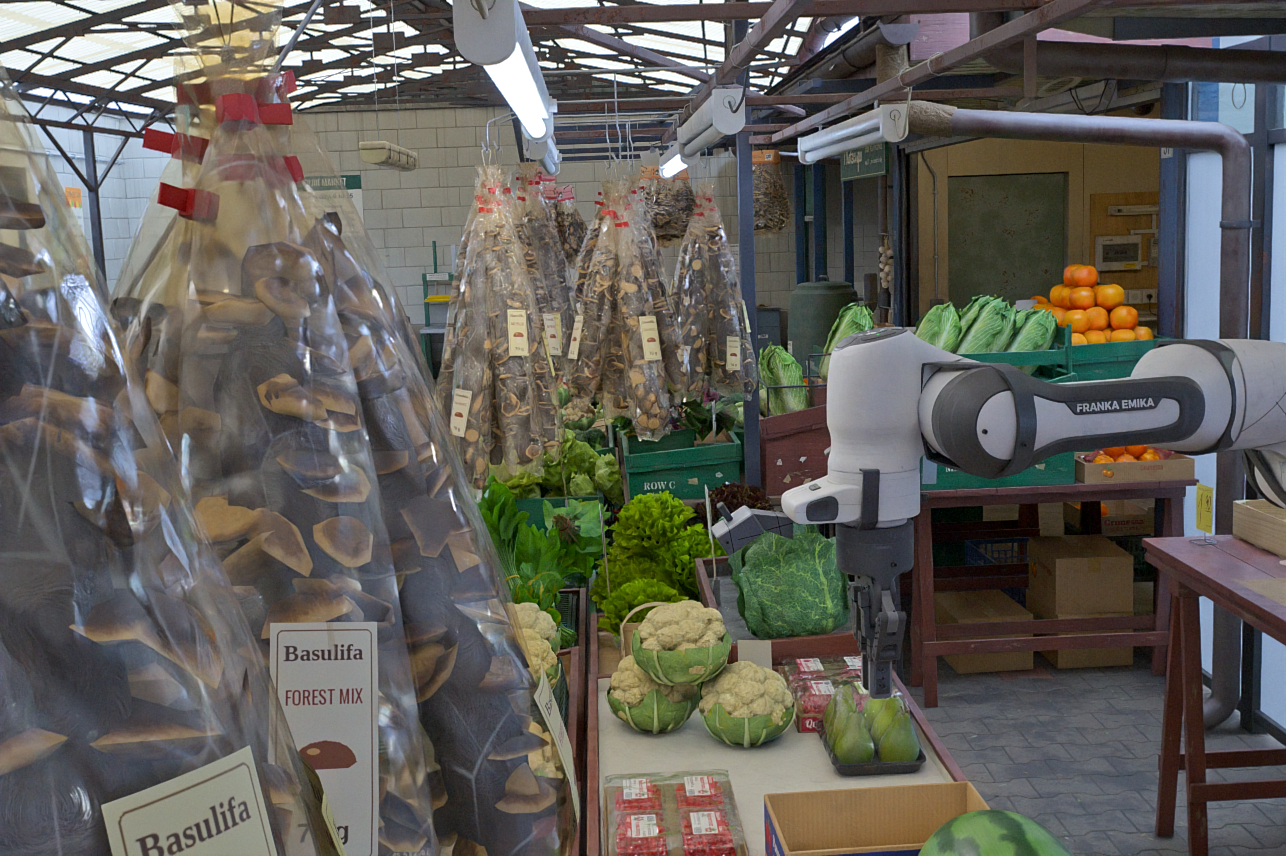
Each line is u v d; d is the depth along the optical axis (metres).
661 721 2.581
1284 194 4.590
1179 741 4.078
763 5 1.986
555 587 3.591
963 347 5.193
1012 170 10.246
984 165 10.234
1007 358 5.158
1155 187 10.300
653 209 6.638
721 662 2.511
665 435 5.328
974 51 2.323
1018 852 1.609
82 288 0.312
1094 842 4.140
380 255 15.108
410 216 15.061
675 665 2.477
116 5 8.773
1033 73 3.584
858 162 8.342
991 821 1.677
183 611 0.289
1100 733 4.987
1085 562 5.635
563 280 3.129
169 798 0.258
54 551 0.267
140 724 0.272
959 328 5.208
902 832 2.098
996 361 5.158
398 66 11.159
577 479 5.619
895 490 1.373
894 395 1.360
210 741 0.284
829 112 3.734
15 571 0.263
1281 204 4.612
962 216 10.385
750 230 5.017
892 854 1.893
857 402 1.363
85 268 13.622
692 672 2.482
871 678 1.424
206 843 0.263
